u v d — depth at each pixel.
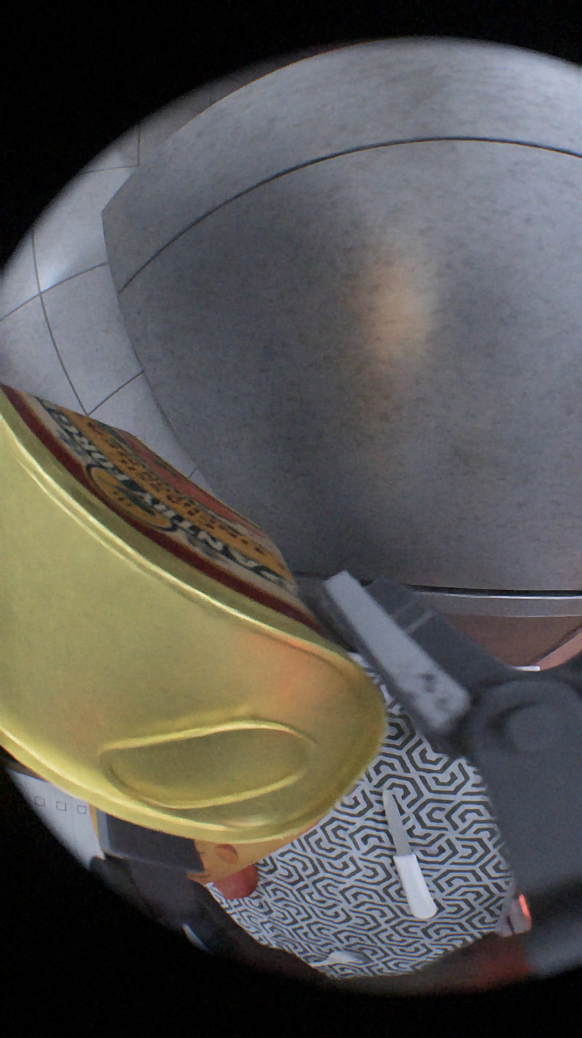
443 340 0.133
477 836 0.139
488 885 0.088
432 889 0.091
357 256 0.098
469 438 0.182
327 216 0.078
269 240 0.086
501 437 0.177
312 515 0.274
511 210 0.069
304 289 0.113
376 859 0.123
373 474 0.220
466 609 0.409
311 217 0.078
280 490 0.250
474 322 0.122
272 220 0.076
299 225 0.081
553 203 0.059
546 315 0.110
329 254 0.097
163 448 0.228
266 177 0.051
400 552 0.304
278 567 0.055
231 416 0.186
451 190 0.065
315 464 0.219
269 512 0.281
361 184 0.064
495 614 0.414
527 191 0.058
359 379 0.158
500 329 0.122
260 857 0.064
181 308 0.110
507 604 0.380
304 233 0.085
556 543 0.256
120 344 0.131
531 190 0.056
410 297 0.115
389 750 0.216
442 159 0.050
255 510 0.283
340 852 0.127
